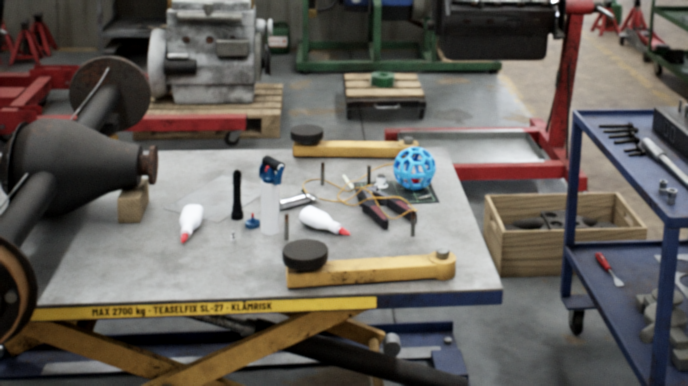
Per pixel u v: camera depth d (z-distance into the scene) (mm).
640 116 3092
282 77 6192
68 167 2344
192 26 5019
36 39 6569
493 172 4265
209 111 4986
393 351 2967
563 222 3698
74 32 6764
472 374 2919
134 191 2466
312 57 6740
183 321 3165
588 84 6284
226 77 5068
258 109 5050
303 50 6254
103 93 2974
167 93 5133
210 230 2411
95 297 2058
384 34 7079
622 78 6466
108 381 2817
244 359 2264
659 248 3199
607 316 2699
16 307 1804
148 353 2304
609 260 3096
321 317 2268
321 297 2107
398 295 2131
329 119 5357
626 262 3086
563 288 3172
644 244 3203
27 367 2854
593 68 6709
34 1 6680
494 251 3655
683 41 7679
